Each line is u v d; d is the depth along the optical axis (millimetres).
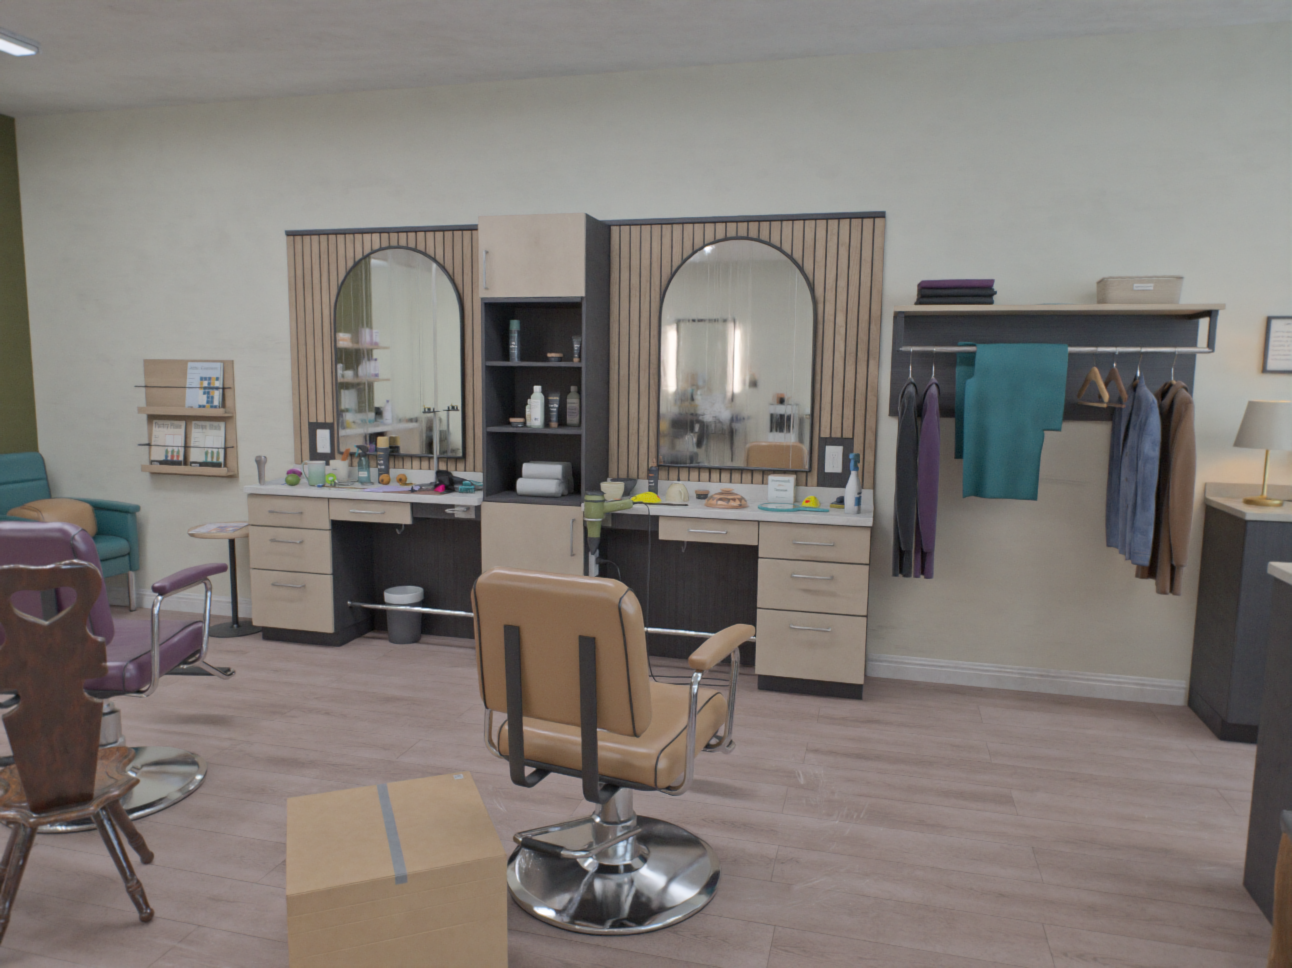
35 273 5115
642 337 4228
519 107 4275
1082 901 2383
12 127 5016
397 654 4386
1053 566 3906
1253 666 3347
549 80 4223
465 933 1987
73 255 5034
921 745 3380
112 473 5143
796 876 2484
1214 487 3698
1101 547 3848
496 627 2142
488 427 4127
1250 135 3532
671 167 4125
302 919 1853
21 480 4975
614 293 4237
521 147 4296
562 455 4406
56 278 5082
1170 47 3566
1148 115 3614
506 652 2130
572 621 2044
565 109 4220
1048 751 3340
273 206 4675
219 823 2734
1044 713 3719
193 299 4866
